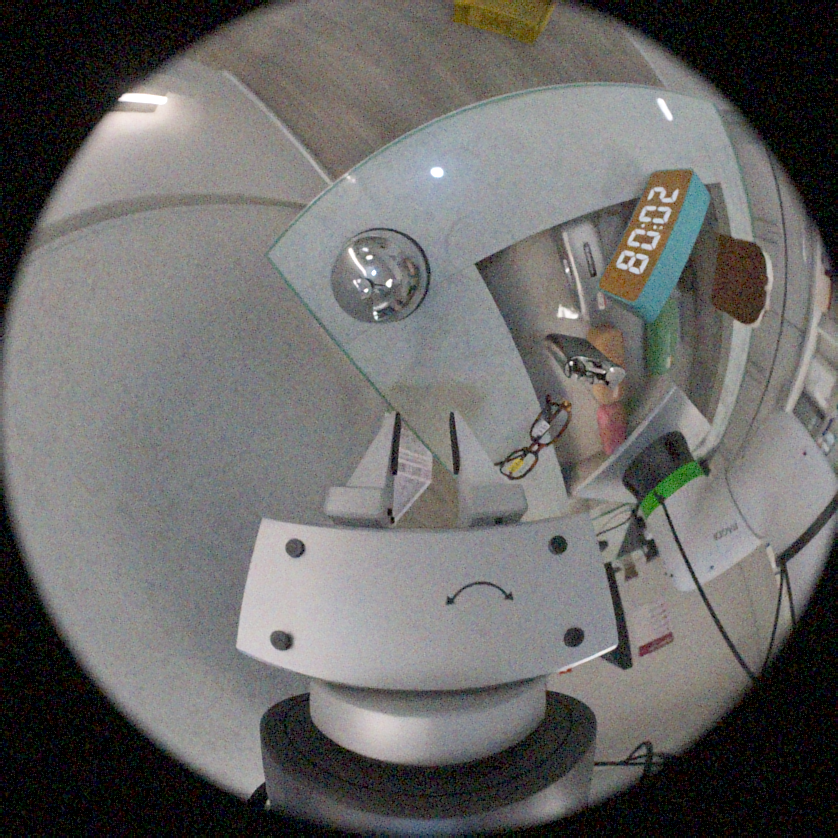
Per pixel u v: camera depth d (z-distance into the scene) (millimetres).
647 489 275
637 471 301
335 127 539
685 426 266
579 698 857
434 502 2115
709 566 117
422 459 1339
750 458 102
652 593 1271
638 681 625
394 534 63
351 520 75
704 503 163
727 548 99
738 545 84
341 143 599
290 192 378
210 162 158
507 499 76
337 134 566
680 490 215
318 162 630
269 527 61
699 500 178
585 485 355
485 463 94
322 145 594
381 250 140
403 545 61
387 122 545
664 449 266
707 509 152
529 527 63
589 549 55
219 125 155
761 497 70
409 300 167
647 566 1519
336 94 410
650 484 271
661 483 250
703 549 135
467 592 51
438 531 65
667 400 237
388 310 166
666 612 999
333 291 162
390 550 60
